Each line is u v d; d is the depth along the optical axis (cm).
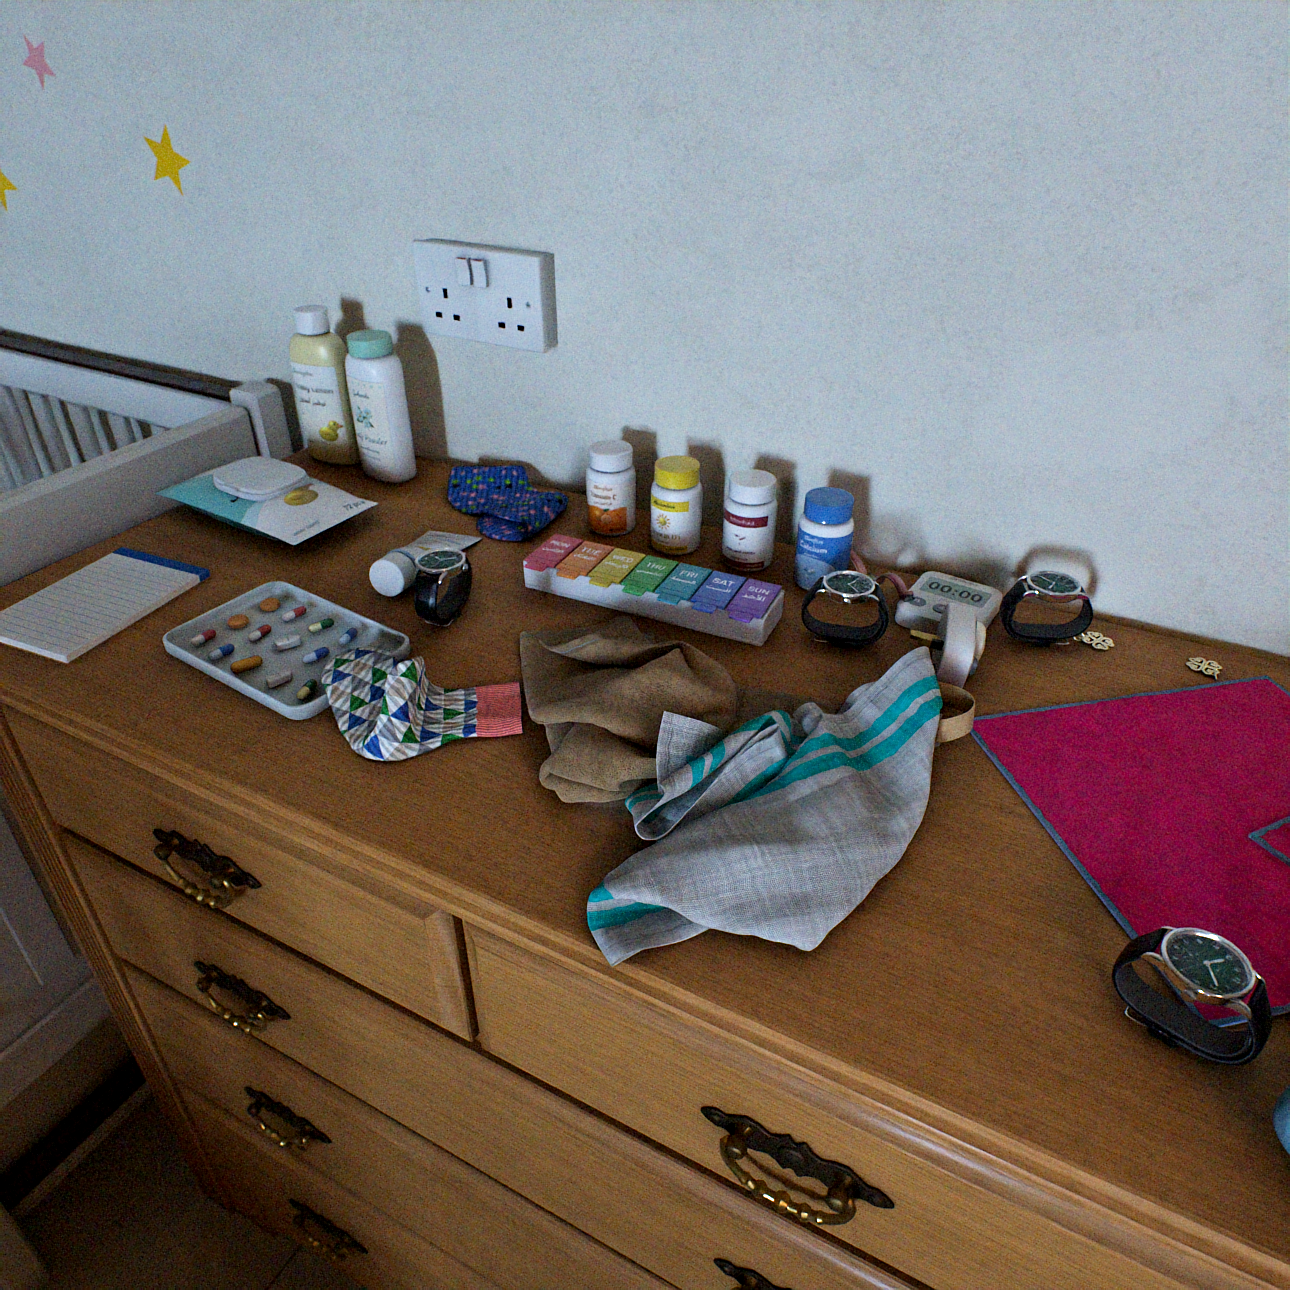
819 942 51.4
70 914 95.8
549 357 95.7
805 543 81.4
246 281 110.5
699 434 91.9
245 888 71.9
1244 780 63.0
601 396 95.1
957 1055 46.6
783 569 86.9
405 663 64.6
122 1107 130.7
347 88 91.6
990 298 73.7
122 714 68.7
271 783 62.7
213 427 107.5
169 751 65.3
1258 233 63.9
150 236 114.4
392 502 98.1
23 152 117.8
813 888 53.1
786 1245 59.7
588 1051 59.4
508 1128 70.6
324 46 90.6
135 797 73.4
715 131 77.3
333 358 99.1
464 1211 83.4
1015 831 59.3
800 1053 47.1
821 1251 58.8
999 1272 50.2
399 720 64.0
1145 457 74.0
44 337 134.6
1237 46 59.8
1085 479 76.9
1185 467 73.0
